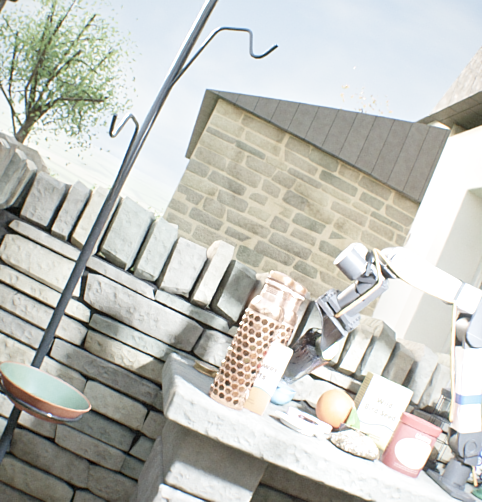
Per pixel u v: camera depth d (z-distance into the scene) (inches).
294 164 224.62
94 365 64.65
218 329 66.56
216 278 66.16
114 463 64.70
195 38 55.28
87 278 65.47
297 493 67.65
